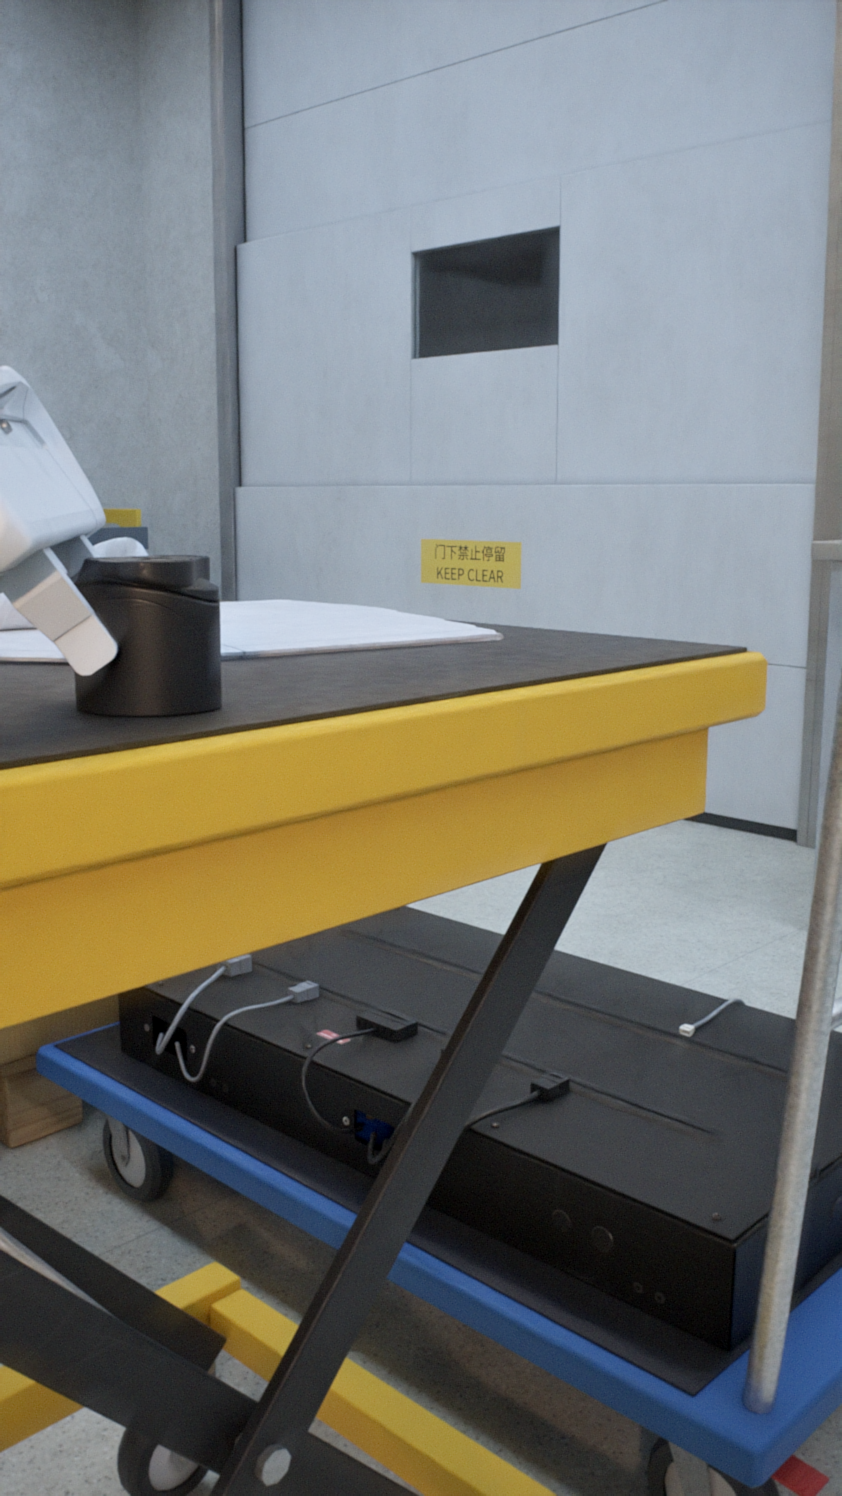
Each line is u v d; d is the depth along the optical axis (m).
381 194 4.236
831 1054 1.397
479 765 0.571
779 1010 2.286
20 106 4.835
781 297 3.267
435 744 0.549
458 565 4.093
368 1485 0.690
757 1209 1.091
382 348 4.262
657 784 0.710
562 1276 1.175
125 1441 1.123
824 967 0.911
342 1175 1.353
